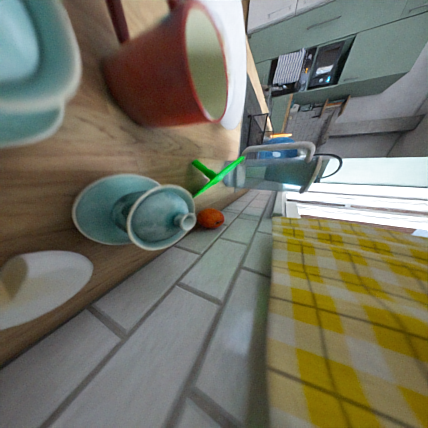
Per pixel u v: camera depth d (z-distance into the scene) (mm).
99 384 101
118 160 150
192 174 281
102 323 141
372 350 82
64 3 93
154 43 89
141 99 120
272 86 2155
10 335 112
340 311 98
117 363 112
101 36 113
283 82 2056
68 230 127
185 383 103
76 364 111
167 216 124
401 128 2029
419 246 183
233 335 130
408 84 1946
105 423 86
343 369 76
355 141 2455
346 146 2537
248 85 417
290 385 69
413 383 71
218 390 98
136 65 101
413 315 93
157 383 102
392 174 1094
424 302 111
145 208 113
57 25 53
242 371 107
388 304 104
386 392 69
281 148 291
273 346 86
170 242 156
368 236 212
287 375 73
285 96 2154
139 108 129
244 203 594
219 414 90
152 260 236
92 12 106
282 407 62
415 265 141
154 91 110
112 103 132
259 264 225
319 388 69
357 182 1211
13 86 51
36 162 101
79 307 154
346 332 89
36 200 105
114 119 136
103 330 134
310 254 160
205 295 173
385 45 1582
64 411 90
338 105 2211
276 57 1993
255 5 1808
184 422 86
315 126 2576
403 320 90
